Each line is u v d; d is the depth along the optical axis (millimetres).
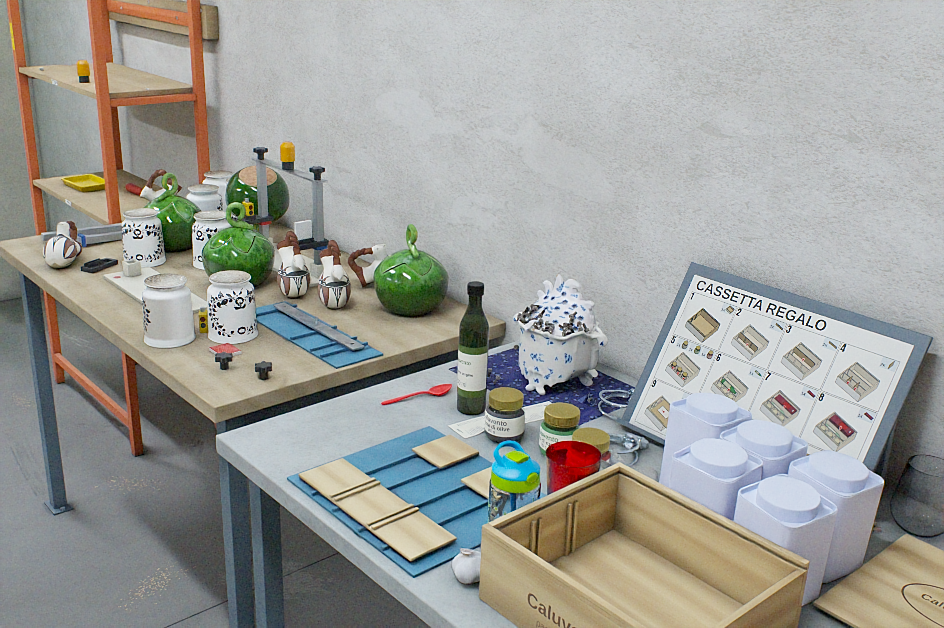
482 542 1305
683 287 1826
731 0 1688
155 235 2578
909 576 1394
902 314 1574
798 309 1667
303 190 2884
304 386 1972
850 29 1541
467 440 1759
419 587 1356
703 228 1832
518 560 1253
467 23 2202
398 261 2284
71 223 2610
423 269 2275
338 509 1518
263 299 2395
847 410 1563
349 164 2674
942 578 1392
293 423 1795
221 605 2624
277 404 1996
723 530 1333
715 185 1792
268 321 2248
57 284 2440
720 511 1379
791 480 1349
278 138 2930
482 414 1858
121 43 3644
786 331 1669
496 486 1360
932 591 1363
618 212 1982
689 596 1347
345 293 2324
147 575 2733
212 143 3259
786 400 1633
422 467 1654
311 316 2287
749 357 1699
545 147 2099
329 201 2790
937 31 1443
